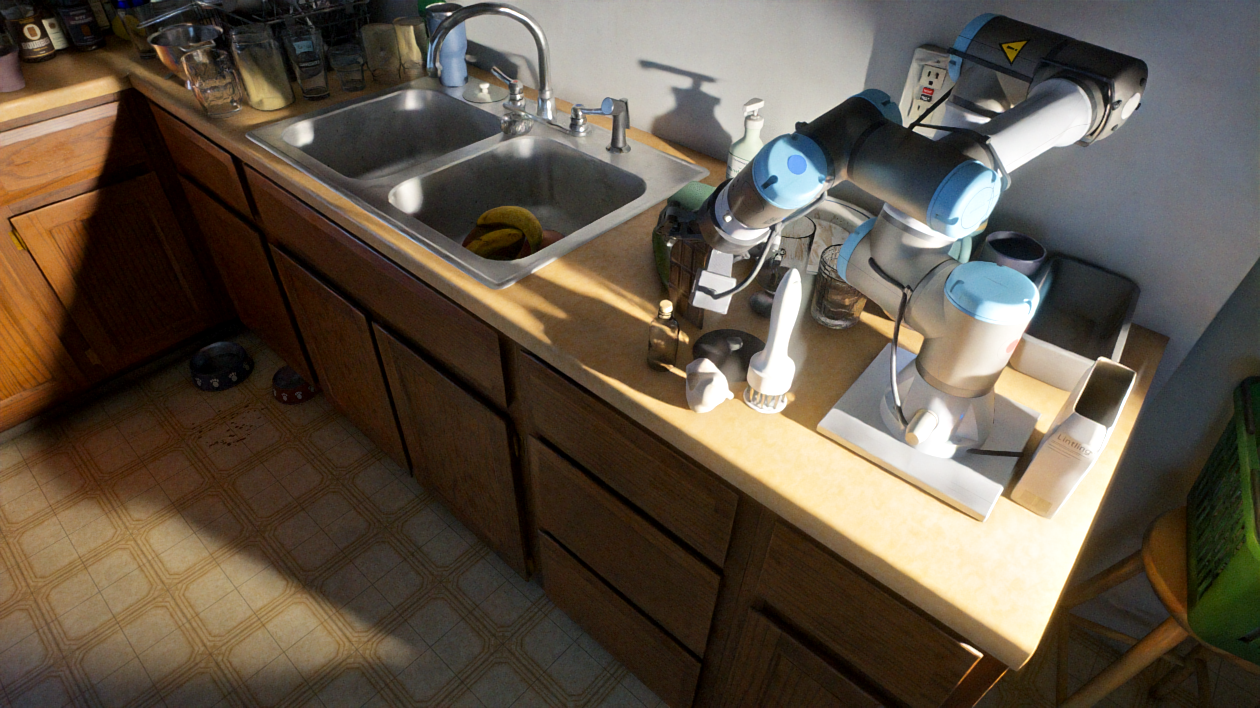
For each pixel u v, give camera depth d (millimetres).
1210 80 826
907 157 571
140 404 2097
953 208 541
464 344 1149
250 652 1531
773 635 937
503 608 1629
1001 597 677
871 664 818
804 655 910
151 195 1886
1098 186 966
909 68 1032
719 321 999
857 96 637
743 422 849
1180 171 892
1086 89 595
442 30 1311
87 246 1829
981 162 560
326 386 1885
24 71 1712
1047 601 675
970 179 535
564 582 1383
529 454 1238
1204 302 946
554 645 1564
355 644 1553
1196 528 1074
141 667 1496
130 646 1531
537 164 1495
